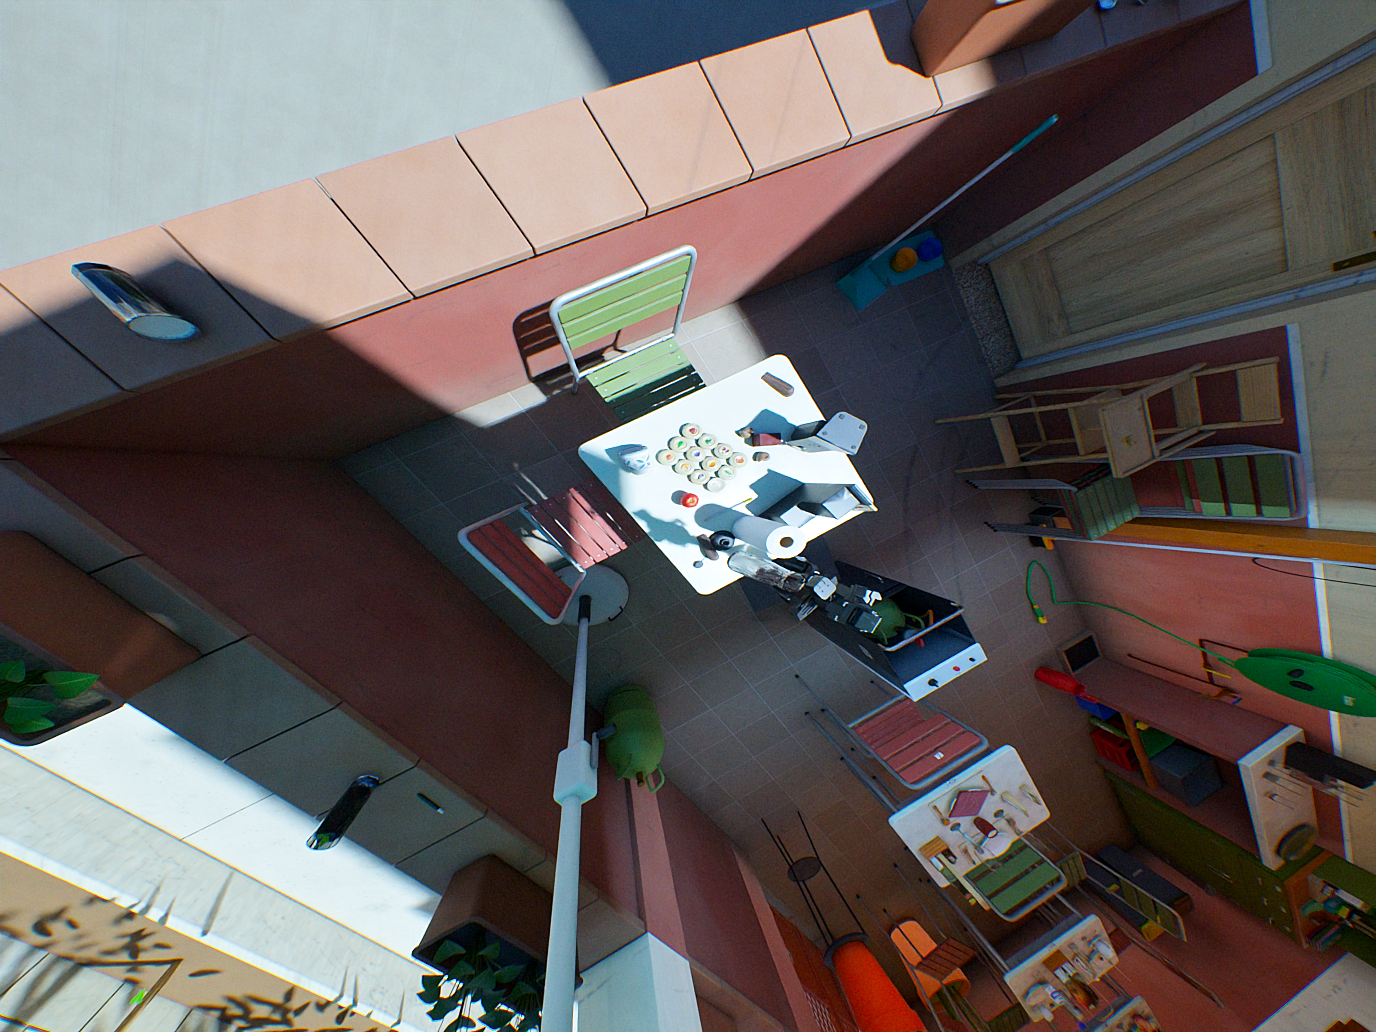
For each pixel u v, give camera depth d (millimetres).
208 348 648
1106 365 1676
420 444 1549
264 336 661
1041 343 1999
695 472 1048
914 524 2194
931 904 2965
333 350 796
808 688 2096
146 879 1499
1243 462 1442
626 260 948
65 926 1436
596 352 1570
